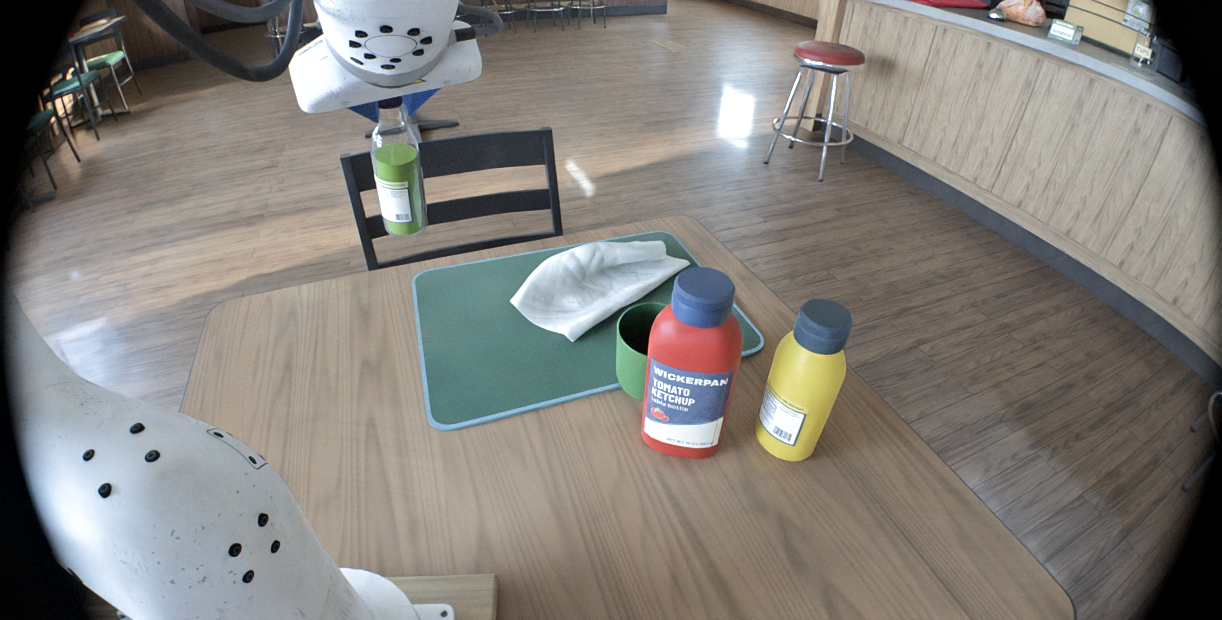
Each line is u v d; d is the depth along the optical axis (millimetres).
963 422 1521
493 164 1031
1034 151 2170
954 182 2590
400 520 465
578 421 561
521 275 762
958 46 2381
